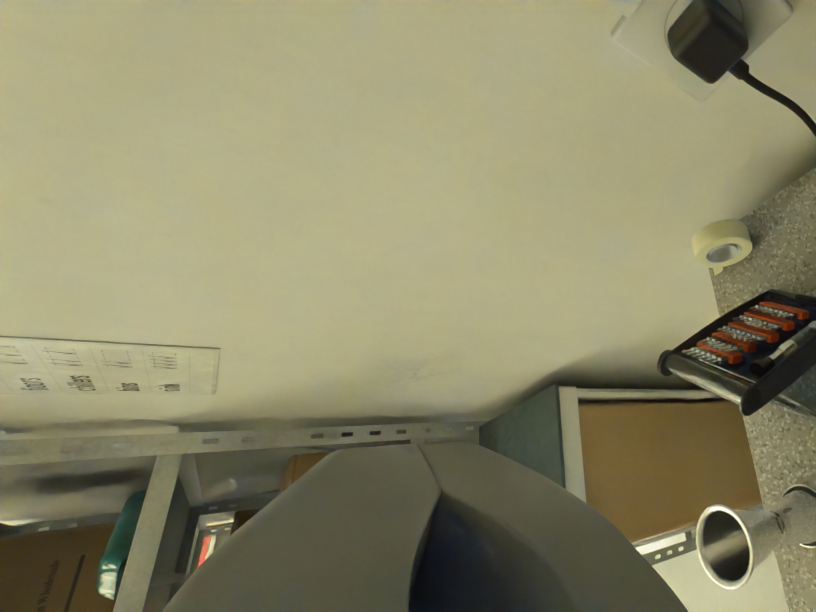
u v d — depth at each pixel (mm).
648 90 312
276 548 59
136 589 670
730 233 382
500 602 75
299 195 342
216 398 698
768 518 290
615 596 66
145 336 489
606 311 665
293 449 1111
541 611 69
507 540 75
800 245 379
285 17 228
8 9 205
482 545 78
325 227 380
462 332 638
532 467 849
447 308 561
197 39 230
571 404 847
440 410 1024
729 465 1116
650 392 1002
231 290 440
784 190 400
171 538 1139
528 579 72
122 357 518
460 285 514
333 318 530
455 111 298
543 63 278
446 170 346
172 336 500
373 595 55
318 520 66
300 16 229
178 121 269
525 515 79
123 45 227
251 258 400
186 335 503
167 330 486
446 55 262
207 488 1379
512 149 338
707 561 278
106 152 279
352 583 56
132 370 553
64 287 390
